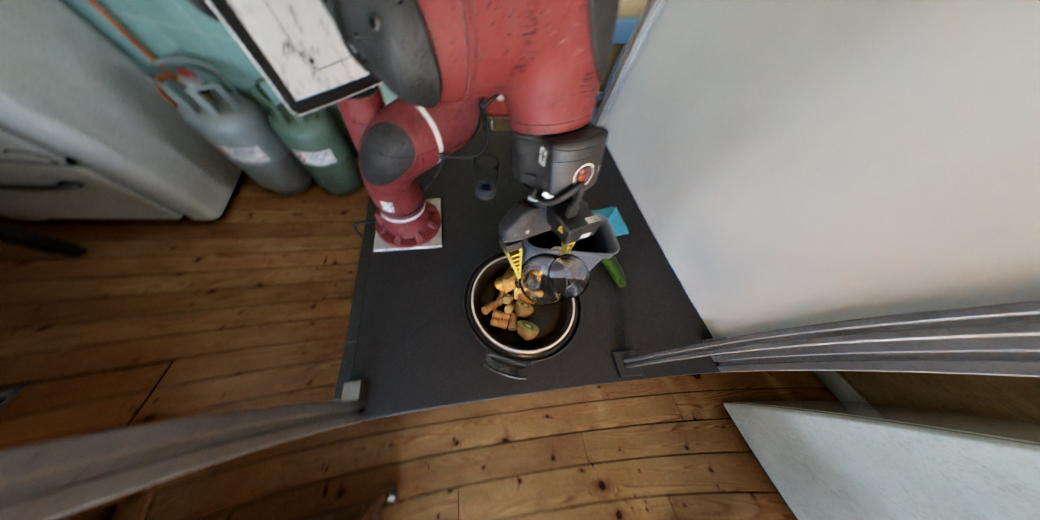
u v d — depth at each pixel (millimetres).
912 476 832
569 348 655
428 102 182
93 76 1252
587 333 678
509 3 157
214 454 264
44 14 1206
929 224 430
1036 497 725
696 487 1114
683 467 1140
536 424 1161
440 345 635
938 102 428
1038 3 395
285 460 1057
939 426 832
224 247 1494
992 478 752
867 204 468
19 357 1216
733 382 1329
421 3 144
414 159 490
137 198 1360
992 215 402
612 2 183
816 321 524
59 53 1199
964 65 419
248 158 1446
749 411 1127
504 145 1055
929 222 430
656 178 843
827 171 501
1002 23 406
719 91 657
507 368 524
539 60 186
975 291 413
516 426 1151
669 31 795
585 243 631
